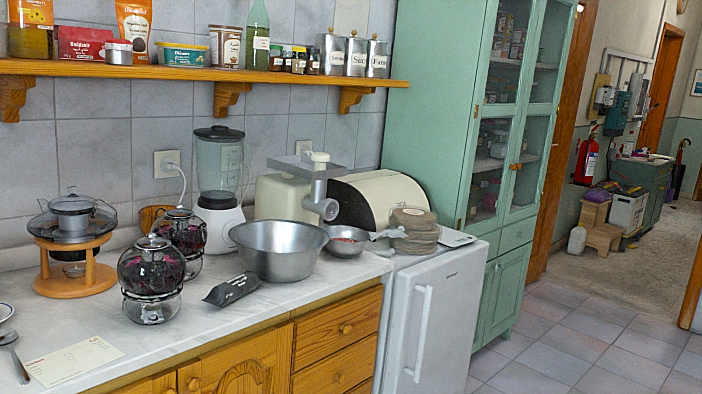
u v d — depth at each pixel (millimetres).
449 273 1833
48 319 1135
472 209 2488
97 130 1441
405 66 2246
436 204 2231
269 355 1348
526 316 3331
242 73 1485
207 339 1151
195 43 1598
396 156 2340
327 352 1532
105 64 1237
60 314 1159
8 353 1004
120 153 1505
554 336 3107
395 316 1694
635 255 4720
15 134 1295
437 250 1872
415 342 1767
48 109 1338
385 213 1948
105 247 1516
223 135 1488
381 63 2044
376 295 1654
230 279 1291
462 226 2205
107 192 1503
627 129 5488
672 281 4168
